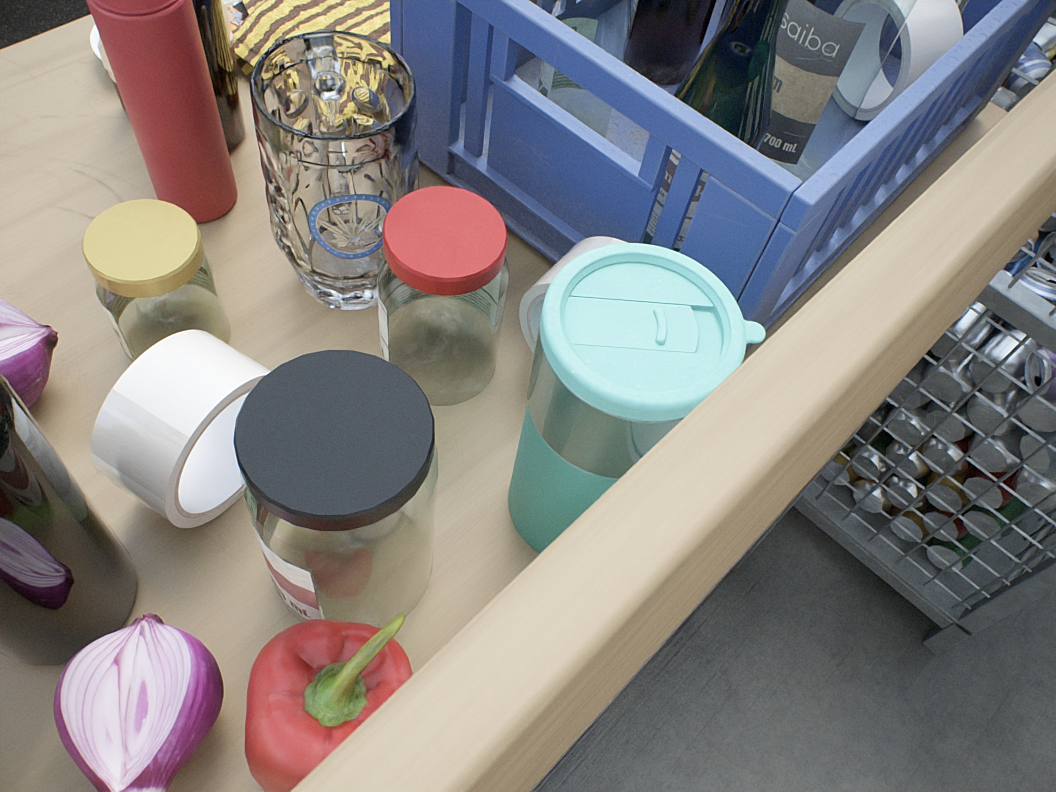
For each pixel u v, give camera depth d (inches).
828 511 55.46
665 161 19.49
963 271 7.86
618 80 18.61
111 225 19.03
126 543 19.15
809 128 23.87
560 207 22.98
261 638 18.43
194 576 18.94
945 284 7.37
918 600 53.90
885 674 54.94
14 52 26.40
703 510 5.95
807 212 17.42
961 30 25.80
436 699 5.13
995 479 44.96
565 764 50.14
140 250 18.77
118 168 24.57
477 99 22.55
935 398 44.64
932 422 47.41
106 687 15.84
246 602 18.78
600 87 19.08
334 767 4.89
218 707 16.34
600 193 21.60
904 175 25.58
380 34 26.31
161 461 16.81
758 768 51.20
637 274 15.46
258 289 23.00
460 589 19.43
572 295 15.06
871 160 19.08
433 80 22.86
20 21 76.30
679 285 15.43
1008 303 37.97
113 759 15.35
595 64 18.78
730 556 14.08
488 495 20.68
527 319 21.51
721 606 56.04
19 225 23.19
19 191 23.77
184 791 16.81
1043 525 55.41
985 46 21.09
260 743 14.91
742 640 55.05
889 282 7.21
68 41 26.91
